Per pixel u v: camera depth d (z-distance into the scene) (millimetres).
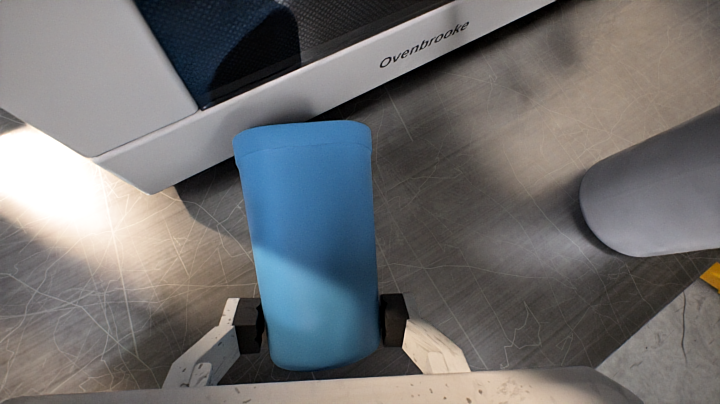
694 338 1166
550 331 192
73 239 175
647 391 1099
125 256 176
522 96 233
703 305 1203
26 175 180
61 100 97
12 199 176
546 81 239
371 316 140
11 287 166
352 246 137
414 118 218
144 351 165
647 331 1153
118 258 175
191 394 100
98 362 162
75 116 104
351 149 142
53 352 161
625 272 207
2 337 160
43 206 177
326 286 132
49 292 167
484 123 223
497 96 230
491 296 193
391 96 220
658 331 1158
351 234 137
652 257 212
